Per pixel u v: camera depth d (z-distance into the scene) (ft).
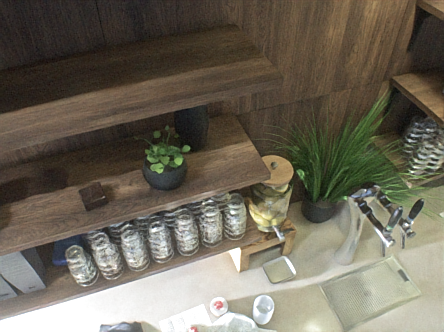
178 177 3.030
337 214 5.419
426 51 4.290
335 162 4.710
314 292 4.573
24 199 3.080
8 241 2.782
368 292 4.652
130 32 2.900
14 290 3.439
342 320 4.313
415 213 3.516
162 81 2.533
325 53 3.767
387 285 4.613
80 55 2.814
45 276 3.641
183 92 2.437
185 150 2.911
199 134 3.283
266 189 4.101
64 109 2.327
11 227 2.876
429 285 4.587
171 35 3.016
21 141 2.159
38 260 3.505
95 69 2.661
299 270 4.793
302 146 4.406
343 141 4.586
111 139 3.565
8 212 2.982
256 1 3.096
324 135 4.709
